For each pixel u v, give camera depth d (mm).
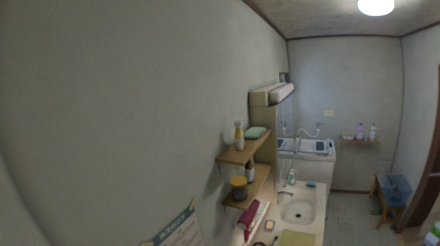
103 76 288
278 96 870
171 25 434
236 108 798
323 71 1997
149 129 394
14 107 143
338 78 1912
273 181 977
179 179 484
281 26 1509
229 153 672
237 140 668
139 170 368
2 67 113
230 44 737
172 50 446
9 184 112
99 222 267
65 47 212
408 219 986
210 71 609
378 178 1702
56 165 209
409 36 1032
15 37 123
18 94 148
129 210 335
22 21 126
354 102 1868
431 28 583
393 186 1393
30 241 91
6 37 107
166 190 439
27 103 164
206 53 584
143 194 374
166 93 438
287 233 1050
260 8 1037
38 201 167
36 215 157
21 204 128
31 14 137
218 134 666
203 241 582
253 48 996
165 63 428
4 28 98
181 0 456
